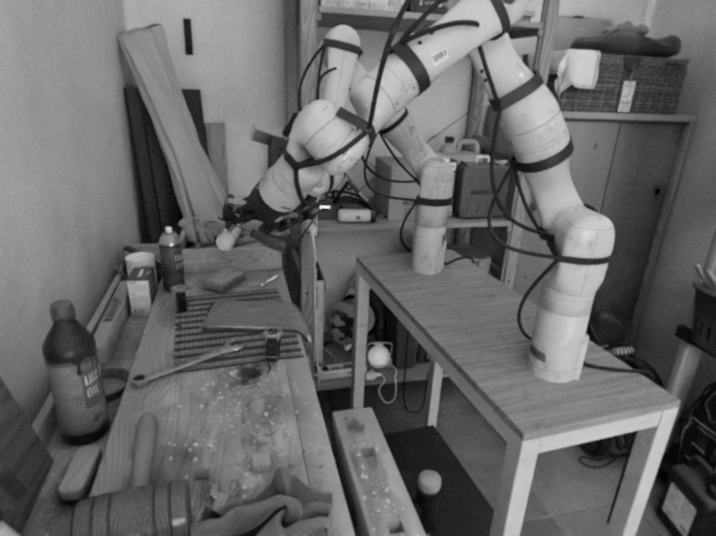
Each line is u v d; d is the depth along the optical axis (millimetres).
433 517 728
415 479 1523
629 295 2416
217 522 576
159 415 828
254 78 2017
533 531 1657
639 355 2482
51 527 669
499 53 772
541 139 775
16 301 840
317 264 2150
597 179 2110
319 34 2012
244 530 588
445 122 2268
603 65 1928
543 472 1913
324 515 631
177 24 1886
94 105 1366
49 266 983
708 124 2063
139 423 770
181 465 724
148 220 1866
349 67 1218
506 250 1997
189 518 583
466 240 2520
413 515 657
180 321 1137
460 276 1442
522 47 2223
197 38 1918
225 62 1972
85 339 776
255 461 717
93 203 1307
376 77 611
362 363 1683
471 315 1202
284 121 2105
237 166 2129
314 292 1732
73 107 1192
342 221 1818
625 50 1942
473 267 1517
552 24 1693
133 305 1240
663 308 2329
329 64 1206
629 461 981
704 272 1518
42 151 983
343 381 2065
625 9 2270
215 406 856
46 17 1034
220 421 820
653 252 2328
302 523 567
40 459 745
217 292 1303
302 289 1841
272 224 902
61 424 804
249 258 1440
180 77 1954
